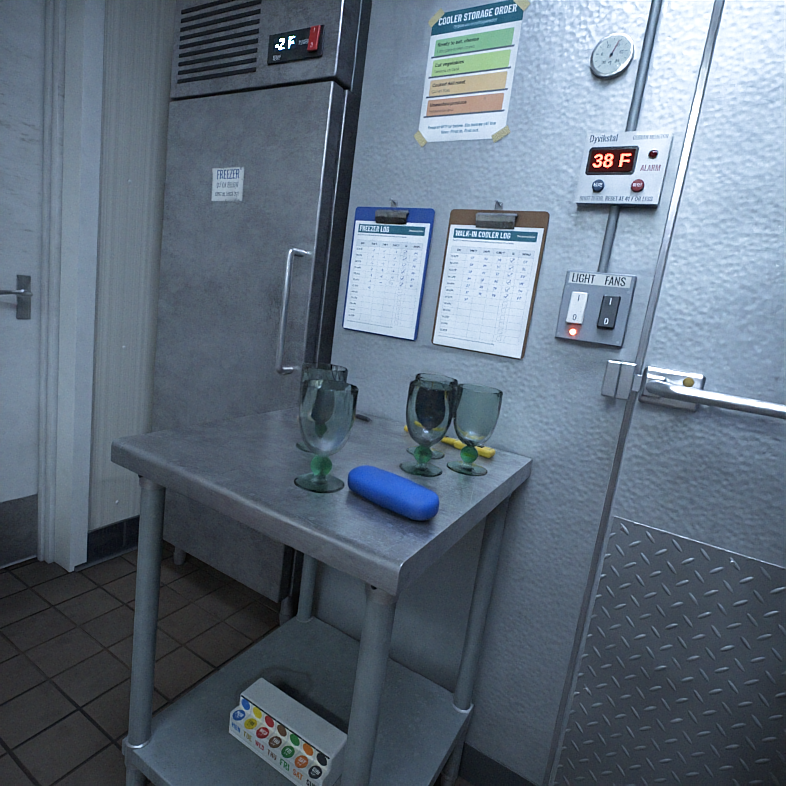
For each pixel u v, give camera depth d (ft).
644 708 3.183
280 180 4.665
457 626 3.999
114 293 5.859
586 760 3.399
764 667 2.837
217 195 5.106
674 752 3.113
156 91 5.807
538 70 3.355
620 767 3.287
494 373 3.677
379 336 4.164
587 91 3.211
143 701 3.082
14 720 4.035
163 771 3.000
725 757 2.972
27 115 5.218
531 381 3.542
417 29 3.777
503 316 3.579
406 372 4.058
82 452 5.865
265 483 2.442
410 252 3.922
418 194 3.880
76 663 4.691
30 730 3.970
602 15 3.134
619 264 3.194
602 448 3.333
